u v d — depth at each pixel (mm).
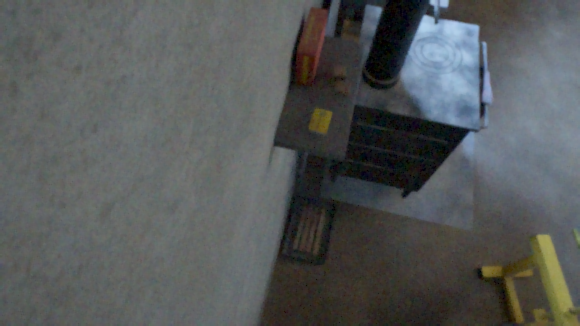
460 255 1800
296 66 768
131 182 209
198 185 332
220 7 287
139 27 182
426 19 1492
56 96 137
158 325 306
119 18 165
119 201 200
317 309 1676
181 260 330
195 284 396
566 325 1336
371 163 1653
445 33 1459
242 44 372
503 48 2425
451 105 1301
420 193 1943
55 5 127
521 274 1720
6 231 128
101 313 207
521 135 2121
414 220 1876
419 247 1814
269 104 610
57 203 151
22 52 118
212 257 447
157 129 227
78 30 141
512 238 1843
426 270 1764
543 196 1951
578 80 2318
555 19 2563
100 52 157
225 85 346
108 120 174
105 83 165
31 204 137
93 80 157
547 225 1878
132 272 235
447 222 1873
